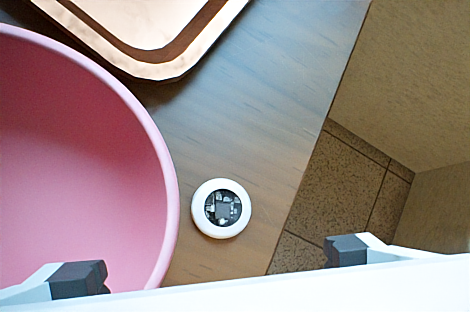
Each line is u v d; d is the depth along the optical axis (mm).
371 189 1118
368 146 1125
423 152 1055
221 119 214
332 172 1069
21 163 167
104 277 110
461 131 898
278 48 232
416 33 680
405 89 835
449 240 936
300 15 239
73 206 174
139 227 177
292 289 63
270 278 69
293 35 236
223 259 209
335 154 1077
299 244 1012
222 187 203
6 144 165
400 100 878
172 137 203
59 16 167
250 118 221
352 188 1092
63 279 95
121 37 194
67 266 103
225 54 218
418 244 1028
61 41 185
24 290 88
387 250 105
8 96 160
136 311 58
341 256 108
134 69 178
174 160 202
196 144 207
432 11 626
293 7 238
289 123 231
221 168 212
